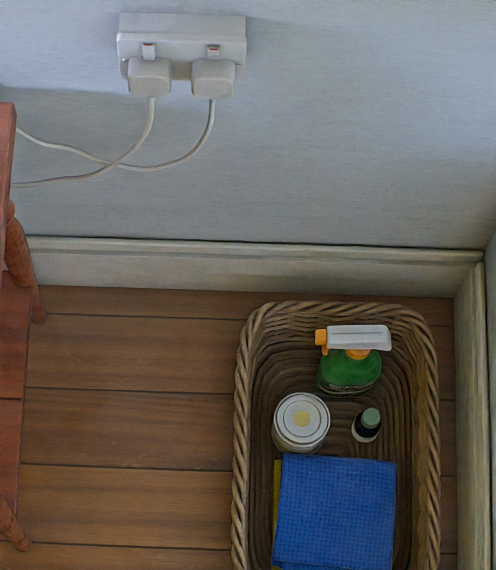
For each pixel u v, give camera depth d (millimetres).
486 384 1725
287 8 1219
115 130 1471
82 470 1833
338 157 1526
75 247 1786
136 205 1674
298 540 1768
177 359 1889
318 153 1517
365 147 1498
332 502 1787
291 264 1815
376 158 1525
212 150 1516
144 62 1247
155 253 1801
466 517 1758
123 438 1849
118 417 1859
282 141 1489
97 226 1743
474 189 1600
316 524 1776
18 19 1245
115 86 1373
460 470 1819
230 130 1466
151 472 1835
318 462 1802
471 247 1783
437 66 1315
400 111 1411
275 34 1265
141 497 1823
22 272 1679
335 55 1301
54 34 1272
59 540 1800
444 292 1909
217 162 1546
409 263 1807
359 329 1667
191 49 1235
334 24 1244
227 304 1918
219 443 1851
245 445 1743
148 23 1228
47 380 1873
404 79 1343
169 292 1921
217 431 1857
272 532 1808
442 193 1615
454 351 1905
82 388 1871
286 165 1550
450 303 1928
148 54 1234
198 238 1776
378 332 1666
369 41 1273
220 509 1821
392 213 1679
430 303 1927
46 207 1685
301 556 1761
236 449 1739
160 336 1899
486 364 1735
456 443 1859
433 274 1839
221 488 1831
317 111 1417
